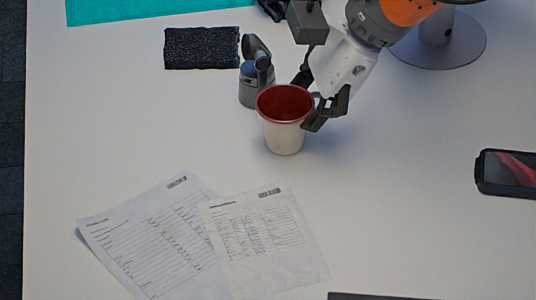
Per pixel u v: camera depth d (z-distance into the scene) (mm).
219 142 1968
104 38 2175
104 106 2038
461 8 2223
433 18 2095
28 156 1951
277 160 1935
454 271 1758
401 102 2033
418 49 2129
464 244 1796
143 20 2212
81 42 2167
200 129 1992
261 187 1884
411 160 1930
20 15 3412
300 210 1852
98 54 2141
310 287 1740
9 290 2672
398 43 2143
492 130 1979
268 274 1758
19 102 3137
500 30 2173
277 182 1885
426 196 1871
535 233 1810
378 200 1866
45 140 1979
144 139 1976
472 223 1827
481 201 1861
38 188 1897
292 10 1782
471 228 1820
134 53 2142
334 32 1799
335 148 1953
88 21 2211
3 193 2893
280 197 1872
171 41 2138
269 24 2197
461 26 2176
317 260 1777
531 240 1800
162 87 2072
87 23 2207
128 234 1821
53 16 2225
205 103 2040
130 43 2163
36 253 1797
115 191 1890
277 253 1788
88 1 2256
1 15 3414
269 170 1918
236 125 1998
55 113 2027
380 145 1957
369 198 1869
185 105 2037
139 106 2037
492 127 1984
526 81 2068
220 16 2217
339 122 1999
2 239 2784
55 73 2104
